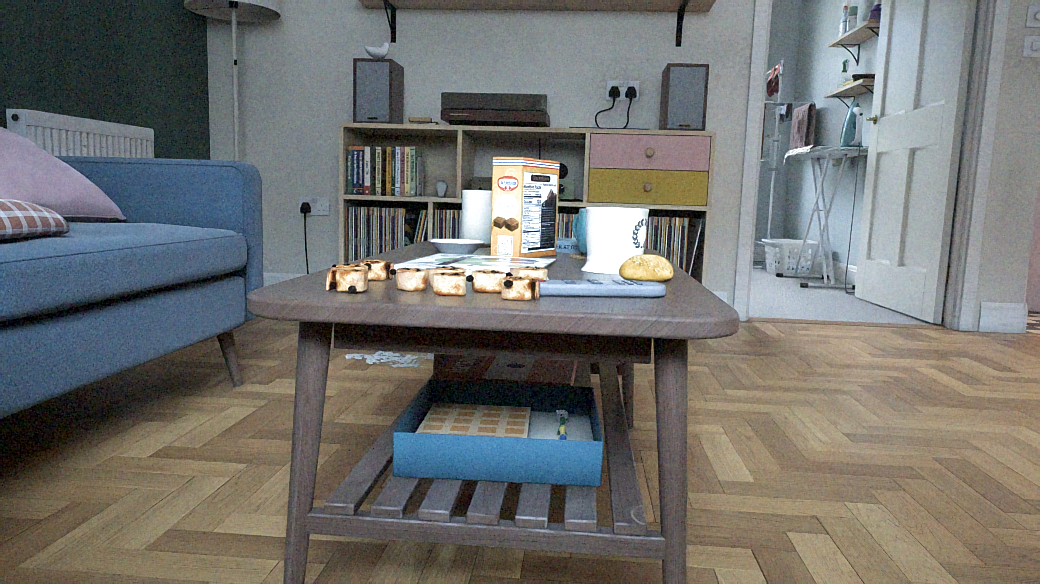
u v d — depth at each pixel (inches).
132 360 55.76
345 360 90.69
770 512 50.23
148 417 66.39
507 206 51.33
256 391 75.84
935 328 127.68
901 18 148.85
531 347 33.06
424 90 129.65
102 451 57.70
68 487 50.77
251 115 132.98
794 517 49.58
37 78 91.60
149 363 86.13
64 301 47.09
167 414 67.42
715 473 57.11
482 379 49.39
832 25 215.13
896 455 62.45
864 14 190.36
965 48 124.77
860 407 76.84
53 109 94.58
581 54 126.48
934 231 131.81
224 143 134.11
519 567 41.80
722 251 128.79
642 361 32.70
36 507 47.54
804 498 52.79
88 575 39.54
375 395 75.71
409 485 36.19
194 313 64.48
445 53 128.48
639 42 125.37
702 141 111.89
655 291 34.06
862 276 161.85
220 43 131.75
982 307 125.81
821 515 50.00
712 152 111.94
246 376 81.64
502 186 51.36
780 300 158.05
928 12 137.92
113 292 52.07
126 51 109.00
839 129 205.45
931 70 135.98
